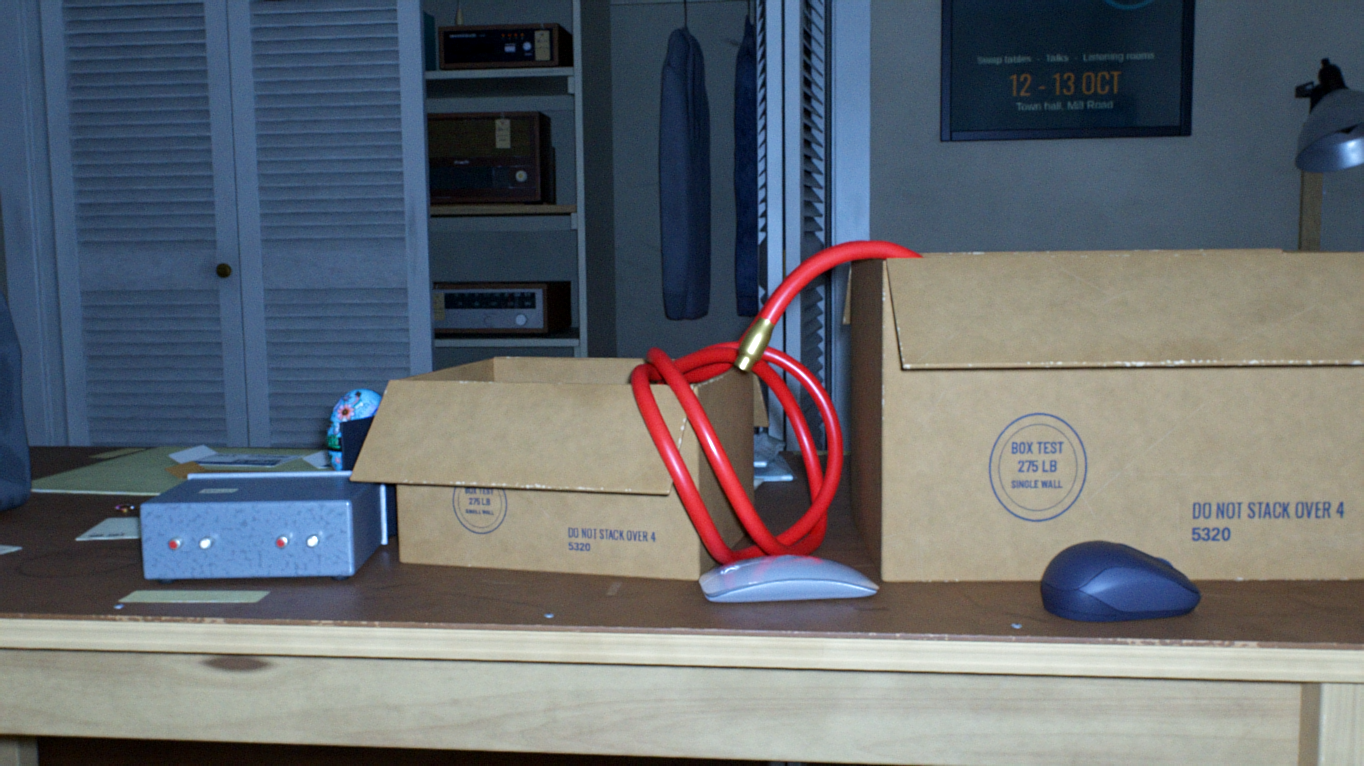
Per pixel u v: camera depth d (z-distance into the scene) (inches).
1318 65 103.89
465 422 34.02
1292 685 31.46
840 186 108.73
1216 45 104.63
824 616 30.74
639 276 143.99
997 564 33.51
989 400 33.04
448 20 143.29
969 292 31.42
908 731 32.71
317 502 34.08
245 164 117.15
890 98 108.09
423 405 34.70
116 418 122.18
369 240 117.28
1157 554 33.35
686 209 121.06
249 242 117.93
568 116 142.93
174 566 34.16
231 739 34.93
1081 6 105.19
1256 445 32.96
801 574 31.66
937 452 33.23
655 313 144.25
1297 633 28.97
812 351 107.75
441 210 127.55
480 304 131.12
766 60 94.96
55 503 45.42
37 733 35.60
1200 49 104.80
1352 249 105.15
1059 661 28.98
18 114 116.54
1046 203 107.57
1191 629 29.36
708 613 31.11
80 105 118.85
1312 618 30.07
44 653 35.29
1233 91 104.87
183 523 34.04
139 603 32.62
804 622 30.28
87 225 119.74
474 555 35.64
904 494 33.38
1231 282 31.41
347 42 115.46
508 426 33.63
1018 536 33.41
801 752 33.10
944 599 32.03
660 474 31.67
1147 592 29.75
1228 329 30.12
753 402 39.79
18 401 43.21
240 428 120.04
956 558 33.53
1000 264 32.21
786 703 33.00
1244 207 105.77
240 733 34.87
